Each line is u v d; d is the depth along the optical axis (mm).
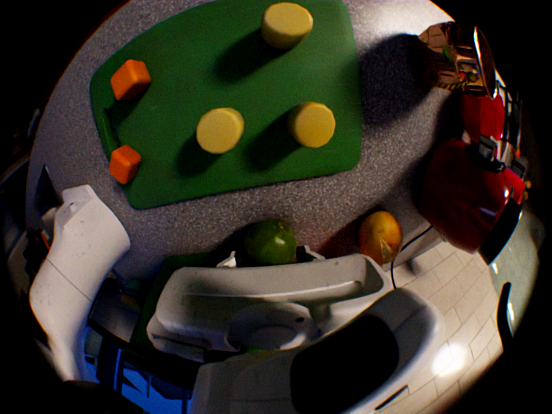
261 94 117
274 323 82
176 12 59
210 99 115
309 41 90
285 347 93
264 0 62
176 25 65
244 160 150
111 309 326
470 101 73
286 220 210
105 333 230
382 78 113
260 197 187
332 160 156
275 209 199
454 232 120
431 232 289
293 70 106
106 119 102
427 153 164
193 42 81
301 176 164
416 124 141
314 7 66
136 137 120
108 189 157
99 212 155
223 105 119
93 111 86
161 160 139
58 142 85
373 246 189
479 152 79
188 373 76
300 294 107
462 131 135
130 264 261
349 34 82
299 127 105
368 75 113
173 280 118
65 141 92
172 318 78
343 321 75
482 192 74
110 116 106
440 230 156
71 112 75
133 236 211
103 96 82
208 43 84
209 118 95
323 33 84
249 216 202
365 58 102
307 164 157
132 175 128
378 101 129
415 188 199
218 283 120
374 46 92
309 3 64
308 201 196
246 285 118
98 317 272
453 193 119
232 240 224
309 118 101
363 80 117
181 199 167
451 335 115
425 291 258
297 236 229
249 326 83
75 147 106
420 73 99
